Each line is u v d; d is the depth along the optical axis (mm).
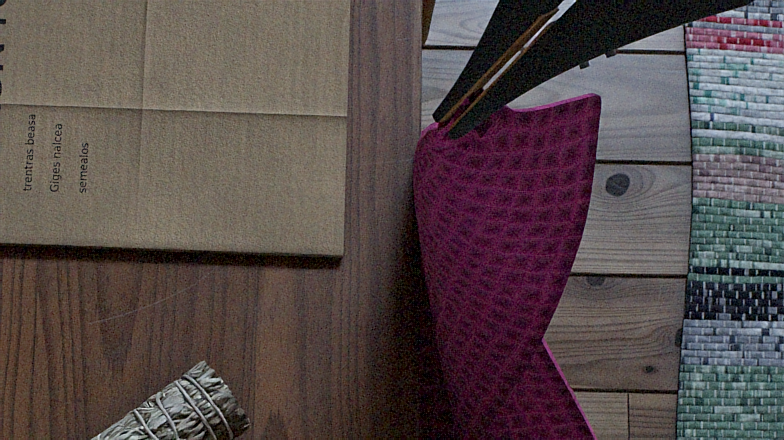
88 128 930
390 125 935
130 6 942
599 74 1727
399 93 938
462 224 813
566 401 902
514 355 876
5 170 926
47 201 923
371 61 942
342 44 939
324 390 909
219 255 922
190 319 916
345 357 912
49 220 921
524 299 847
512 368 883
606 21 712
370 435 905
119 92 934
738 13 1733
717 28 1730
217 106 932
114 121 931
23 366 911
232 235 920
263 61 937
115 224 921
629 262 1692
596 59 1729
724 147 1708
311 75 936
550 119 779
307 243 919
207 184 925
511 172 784
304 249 918
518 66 735
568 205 810
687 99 1722
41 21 941
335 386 910
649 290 1688
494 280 840
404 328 915
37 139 929
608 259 1693
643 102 1721
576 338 1679
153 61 937
